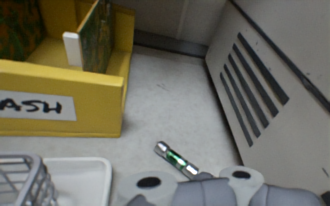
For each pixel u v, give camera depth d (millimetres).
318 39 135
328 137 122
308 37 143
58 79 140
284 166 154
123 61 290
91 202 150
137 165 189
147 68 312
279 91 166
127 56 303
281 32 172
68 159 151
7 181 112
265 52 191
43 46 253
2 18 186
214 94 325
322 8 135
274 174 163
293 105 151
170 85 301
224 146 248
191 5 378
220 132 264
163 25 394
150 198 65
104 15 216
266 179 172
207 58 345
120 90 160
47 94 147
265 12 197
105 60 247
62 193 148
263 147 180
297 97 148
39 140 174
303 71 145
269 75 180
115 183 170
